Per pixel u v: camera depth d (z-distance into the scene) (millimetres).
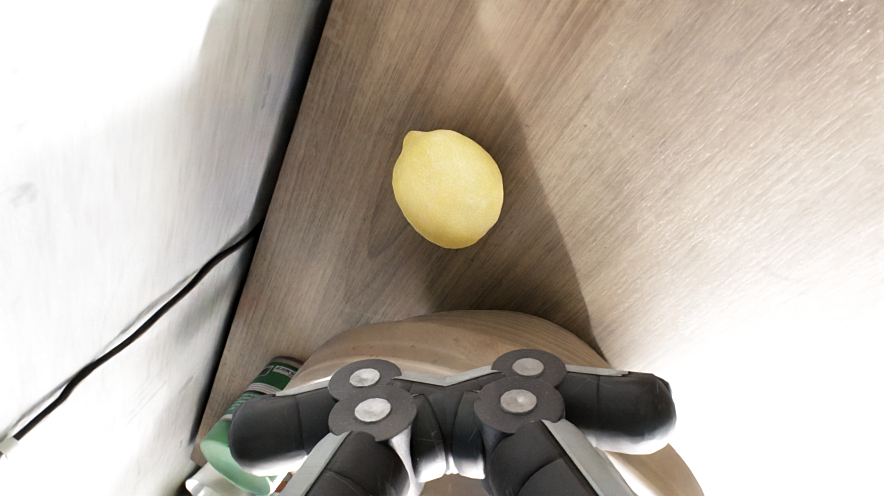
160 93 266
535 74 305
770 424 378
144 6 222
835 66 248
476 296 422
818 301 314
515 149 336
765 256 311
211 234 432
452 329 302
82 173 251
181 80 274
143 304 401
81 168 248
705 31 260
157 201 327
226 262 505
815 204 284
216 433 522
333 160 402
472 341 293
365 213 419
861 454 362
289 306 532
